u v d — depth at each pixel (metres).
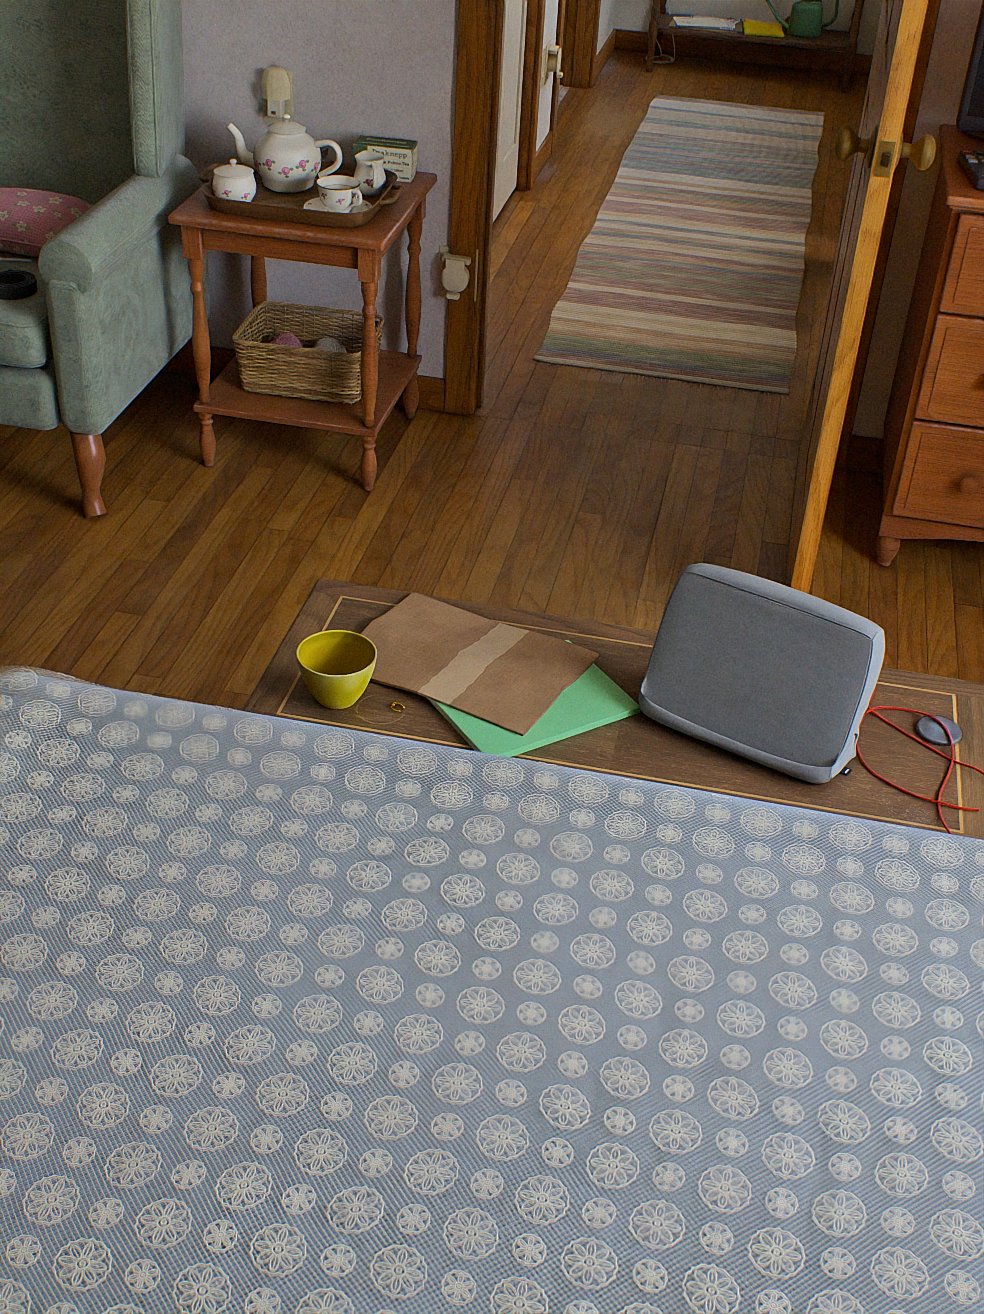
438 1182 1.200
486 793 1.586
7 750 1.603
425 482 3.435
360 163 3.189
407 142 3.322
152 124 3.122
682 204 5.026
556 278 4.461
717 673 1.913
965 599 3.146
